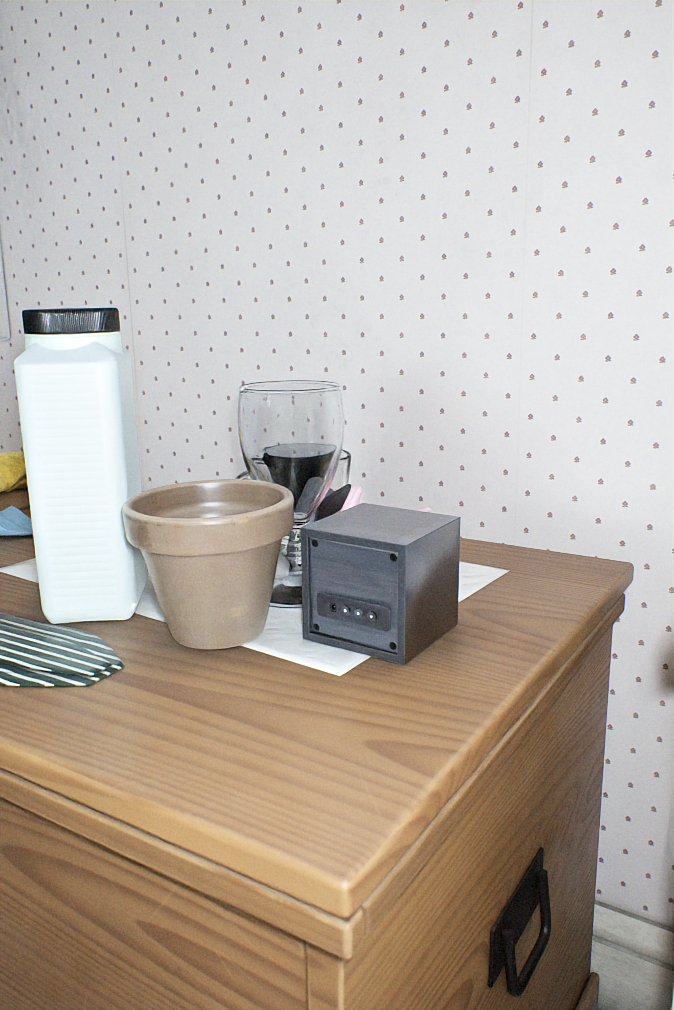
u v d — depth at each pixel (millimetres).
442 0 780
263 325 968
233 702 485
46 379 560
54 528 585
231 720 464
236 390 1009
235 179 946
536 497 833
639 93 708
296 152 897
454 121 798
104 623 608
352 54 839
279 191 918
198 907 413
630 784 843
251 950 398
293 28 868
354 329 904
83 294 1115
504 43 758
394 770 412
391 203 850
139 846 400
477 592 660
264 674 521
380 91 831
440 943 469
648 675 810
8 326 1206
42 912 492
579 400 790
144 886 433
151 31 965
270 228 935
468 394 849
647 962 855
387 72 823
